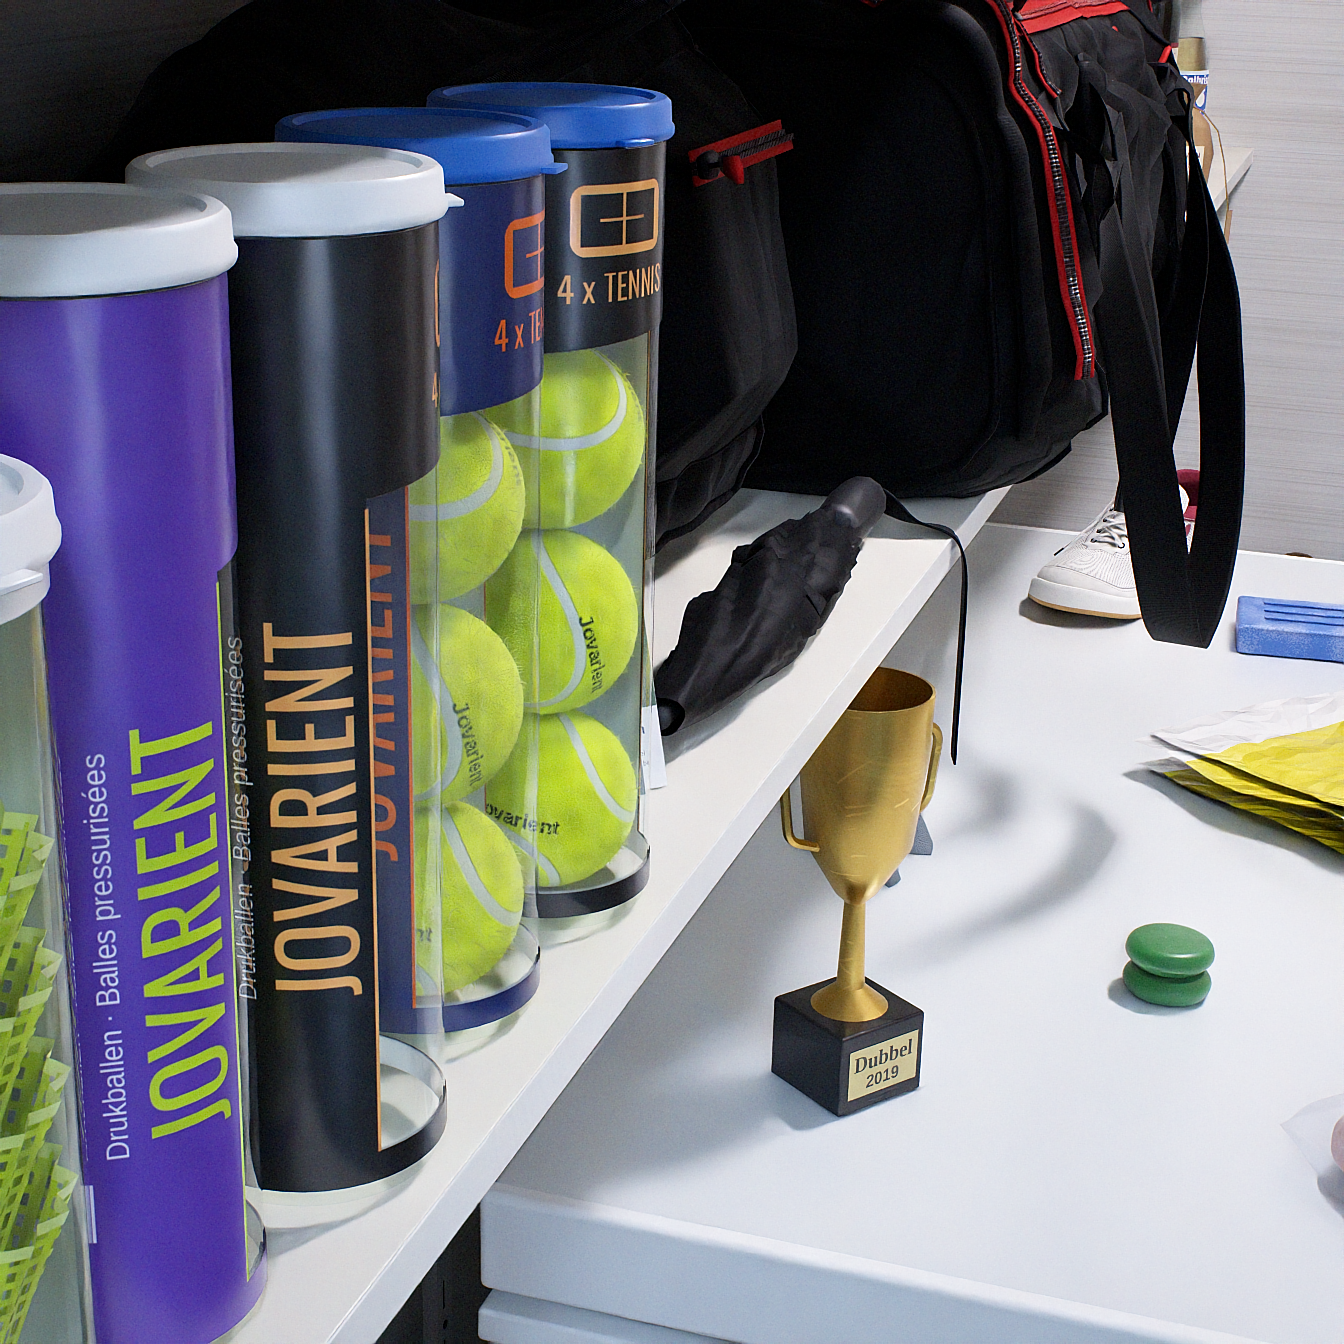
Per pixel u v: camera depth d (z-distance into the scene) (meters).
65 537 0.488
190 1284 0.560
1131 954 1.423
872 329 1.272
